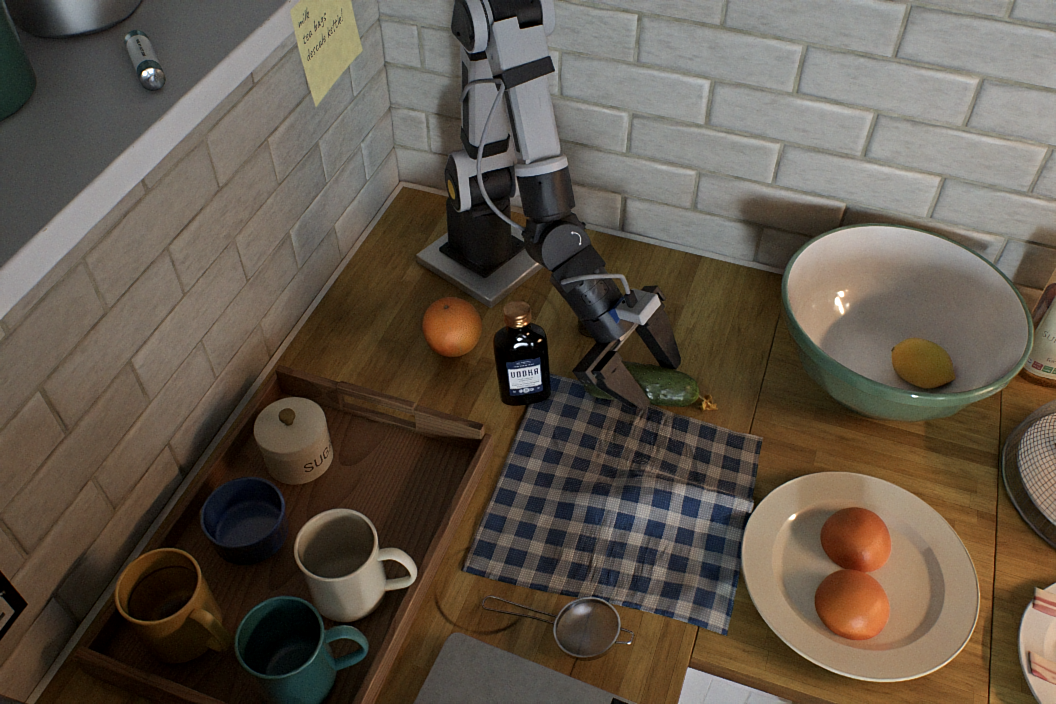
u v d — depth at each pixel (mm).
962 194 1149
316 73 667
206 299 1042
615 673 942
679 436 1137
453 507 1031
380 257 1355
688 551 1032
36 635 907
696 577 1008
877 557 995
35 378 819
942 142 1111
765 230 1295
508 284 1294
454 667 929
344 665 915
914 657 929
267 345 1209
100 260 861
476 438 1096
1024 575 1011
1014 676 936
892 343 1222
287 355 1229
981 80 1047
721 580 1005
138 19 602
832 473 1075
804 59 1103
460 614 985
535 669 927
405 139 1402
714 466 1106
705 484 1085
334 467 1101
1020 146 1081
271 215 1127
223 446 1087
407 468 1100
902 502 1051
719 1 1086
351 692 921
